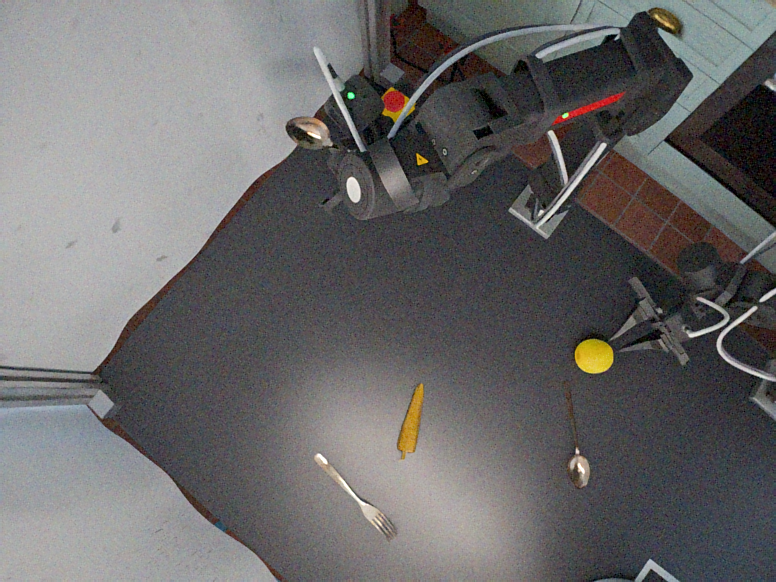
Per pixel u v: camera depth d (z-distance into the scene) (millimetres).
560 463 794
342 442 806
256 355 839
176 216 752
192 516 758
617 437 800
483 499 784
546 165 709
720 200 1455
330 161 525
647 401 812
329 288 862
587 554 761
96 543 533
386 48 866
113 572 511
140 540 603
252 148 820
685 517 769
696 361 825
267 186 904
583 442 800
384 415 815
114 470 692
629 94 433
